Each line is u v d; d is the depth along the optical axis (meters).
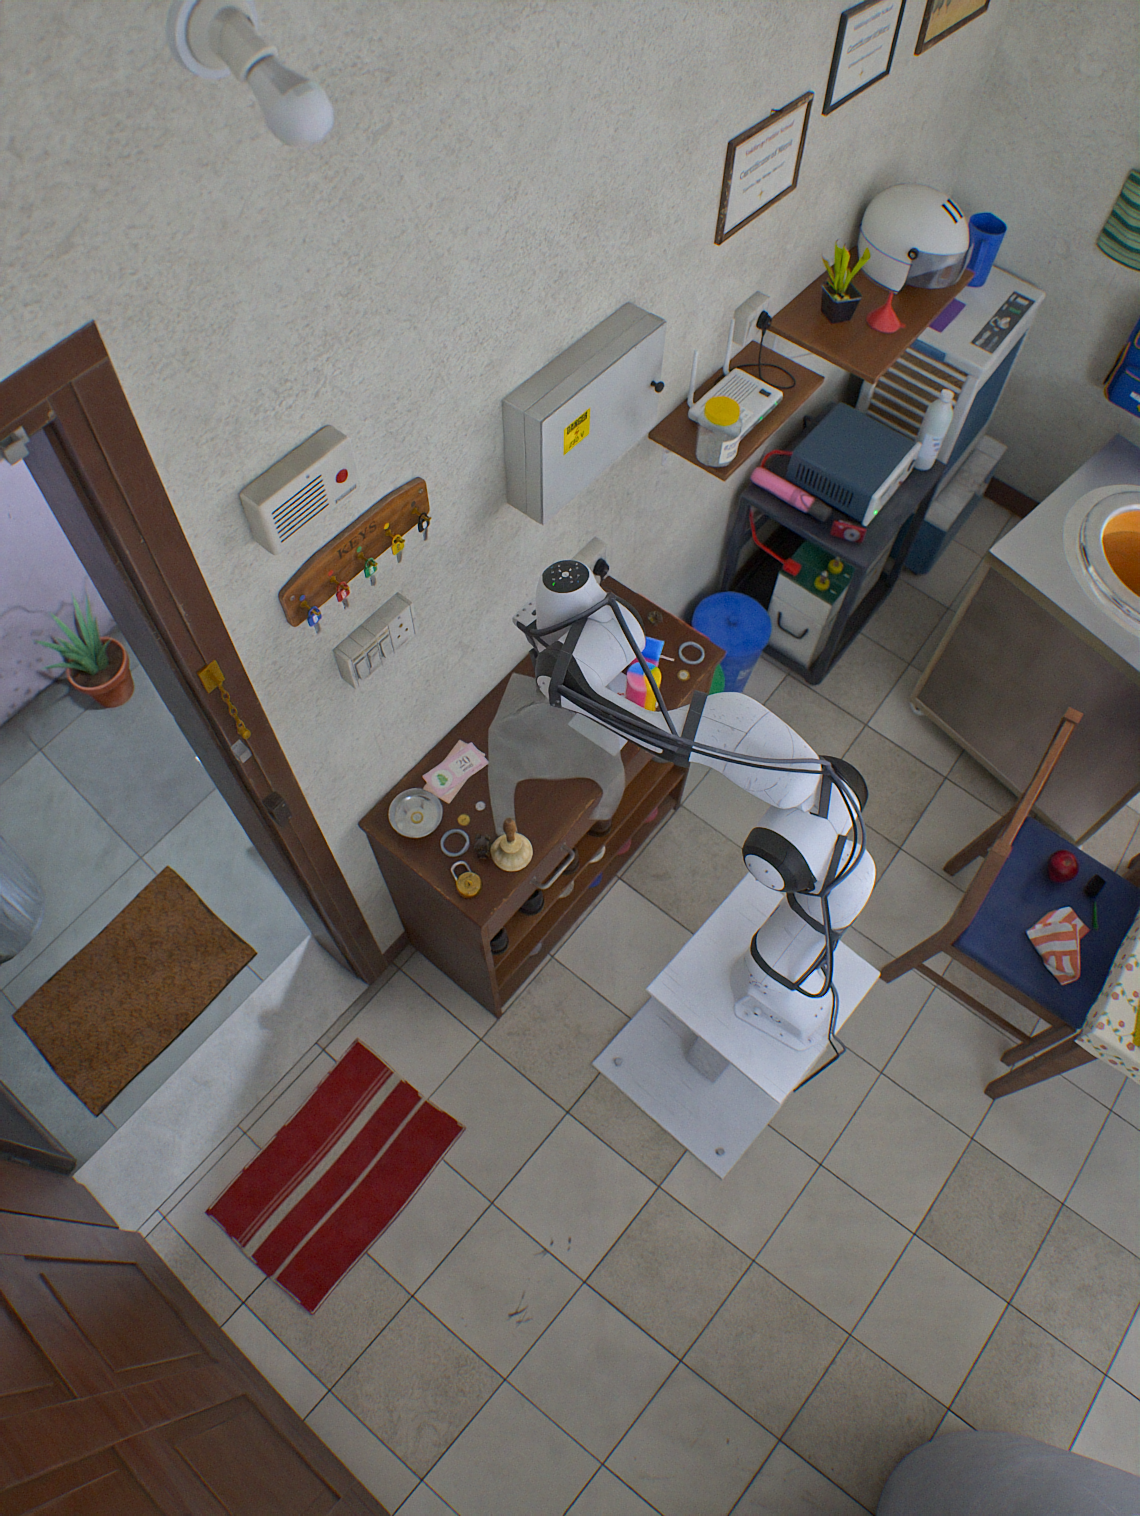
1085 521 2.464
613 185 1.484
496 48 1.117
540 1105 2.501
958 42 2.275
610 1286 2.254
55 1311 1.511
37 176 0.775
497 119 1.195
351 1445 2.046
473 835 2.020
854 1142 2.436
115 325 0.934
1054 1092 2.486
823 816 1.354
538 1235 2.322
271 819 1.744
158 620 1.249
